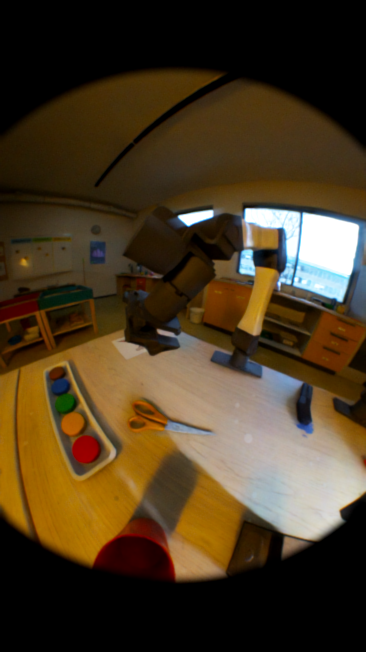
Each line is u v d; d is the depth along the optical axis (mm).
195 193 1912
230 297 1719
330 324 891
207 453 162
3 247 990
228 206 1682
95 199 1975
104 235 2852
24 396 171
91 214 2260
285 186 925
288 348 1417
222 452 161
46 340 1044
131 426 196
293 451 125
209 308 1987
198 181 1552
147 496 86
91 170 1004
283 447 141
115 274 3620
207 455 158
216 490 96
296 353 1295
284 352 1427
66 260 2322
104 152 714
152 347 231
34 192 916
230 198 1585
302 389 268
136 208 2836
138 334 165
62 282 2461
